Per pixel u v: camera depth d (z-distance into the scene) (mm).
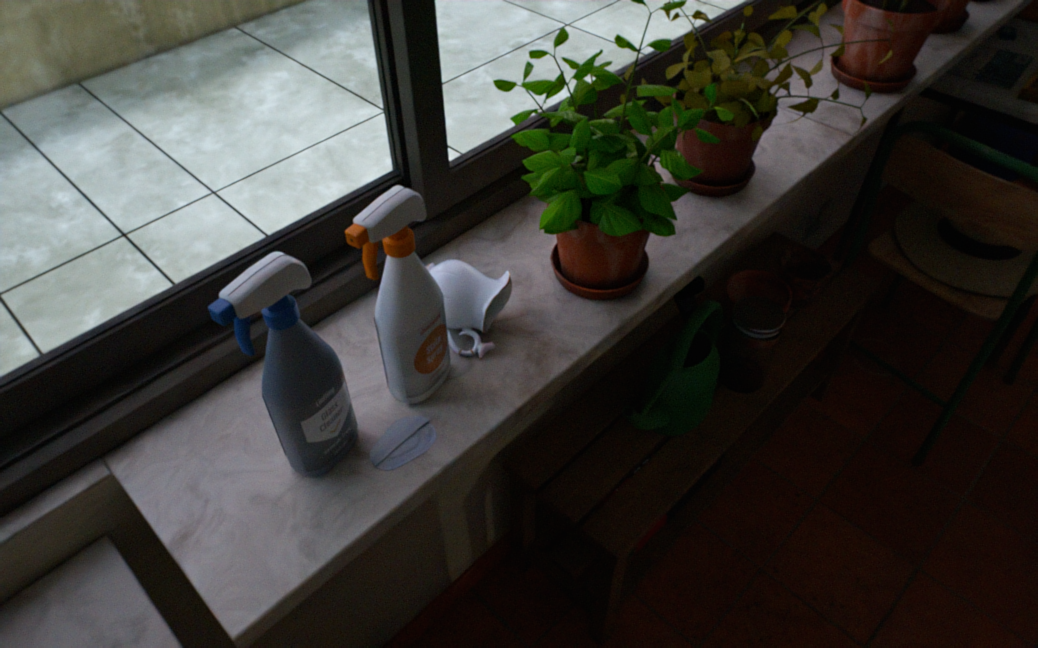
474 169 1069
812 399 2079
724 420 1512
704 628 1635
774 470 1919
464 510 1504
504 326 962
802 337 1670
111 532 860
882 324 2277
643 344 1666
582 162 958
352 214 1000
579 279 985
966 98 1802
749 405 1538
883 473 1904
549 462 1450
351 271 993
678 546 1775
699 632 1630
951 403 1775
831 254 2515
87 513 822
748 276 1661
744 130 1052
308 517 772
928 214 1885
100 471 818
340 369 758
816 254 1721
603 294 976
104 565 821
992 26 1558
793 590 1693
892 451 1951
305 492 793
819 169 1215
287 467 816
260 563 737
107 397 848
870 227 2611
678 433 1480
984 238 1717
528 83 883
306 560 738
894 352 2195
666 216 874
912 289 2384
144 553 916
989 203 1481
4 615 784
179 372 872
